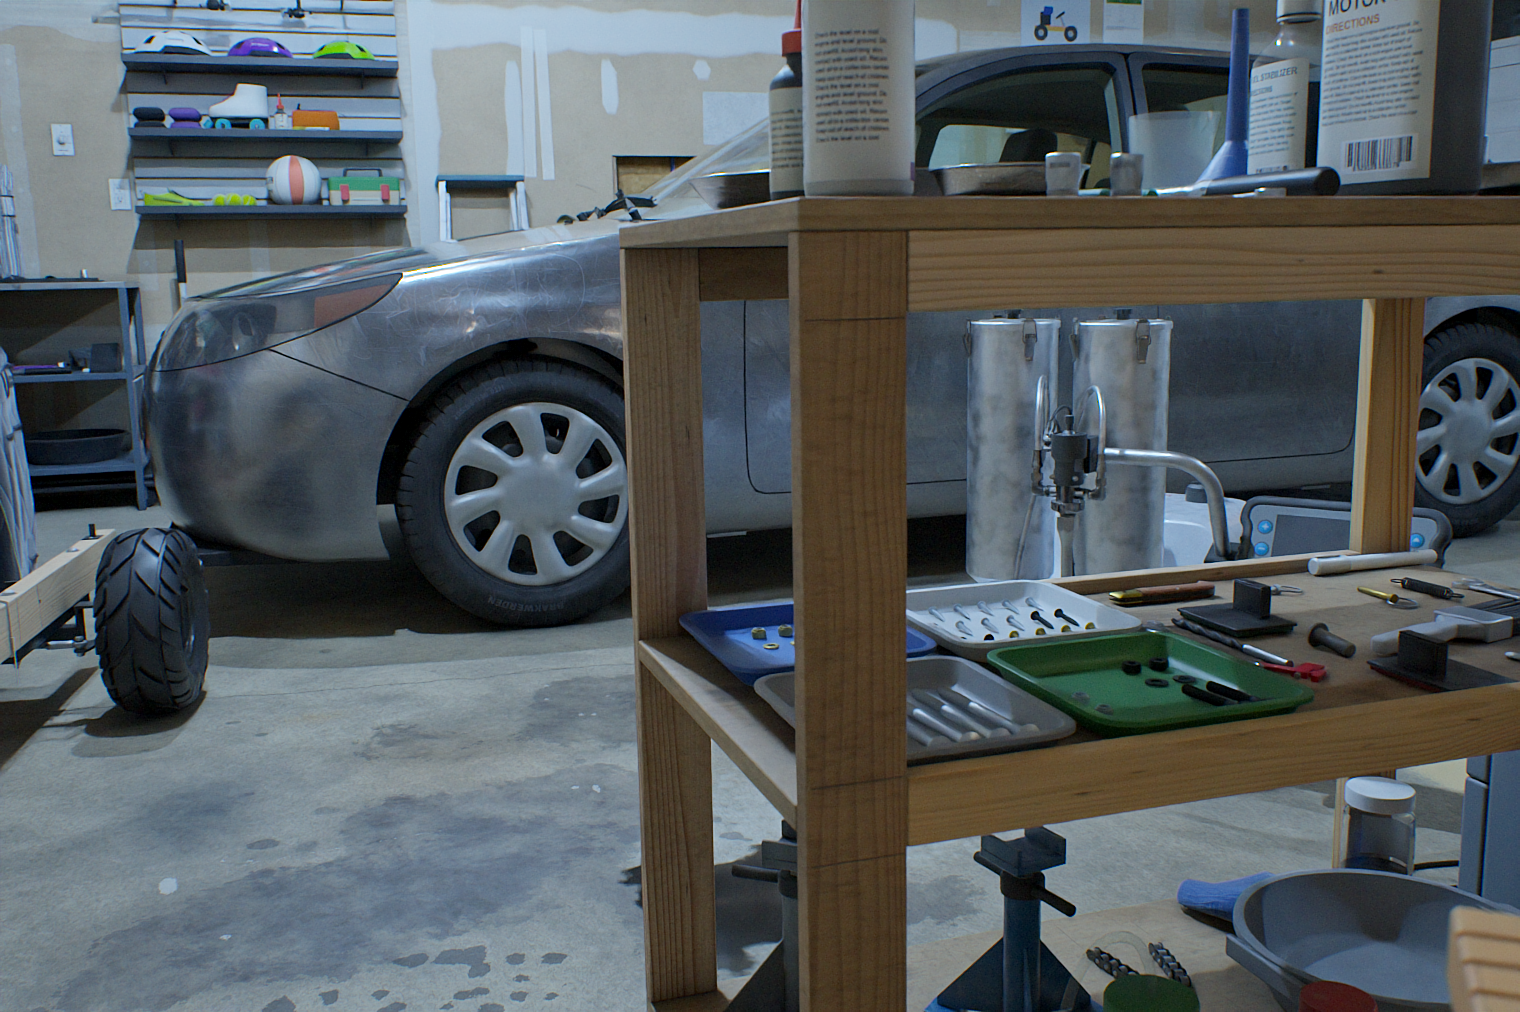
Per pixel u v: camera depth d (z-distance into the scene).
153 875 1.921
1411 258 0.873
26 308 5.249
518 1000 1.571
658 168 6.027
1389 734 0.929
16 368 4.988
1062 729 0.875
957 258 0.775
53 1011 1.567
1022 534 2.325
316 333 2.985
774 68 6.016
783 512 3.361
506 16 5.632
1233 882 1.462
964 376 3.425
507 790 2.214
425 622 3.306
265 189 5.431
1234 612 1.214
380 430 3.006
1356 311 3.772
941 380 3.407
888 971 0.833
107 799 2.208
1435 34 0.877
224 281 5.453
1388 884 1.334
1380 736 0.927
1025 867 1.137
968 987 1.213
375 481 3.028
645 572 1.186
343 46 5.268
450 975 1.630
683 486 1.185
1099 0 6.453
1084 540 2.266
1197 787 0.885
